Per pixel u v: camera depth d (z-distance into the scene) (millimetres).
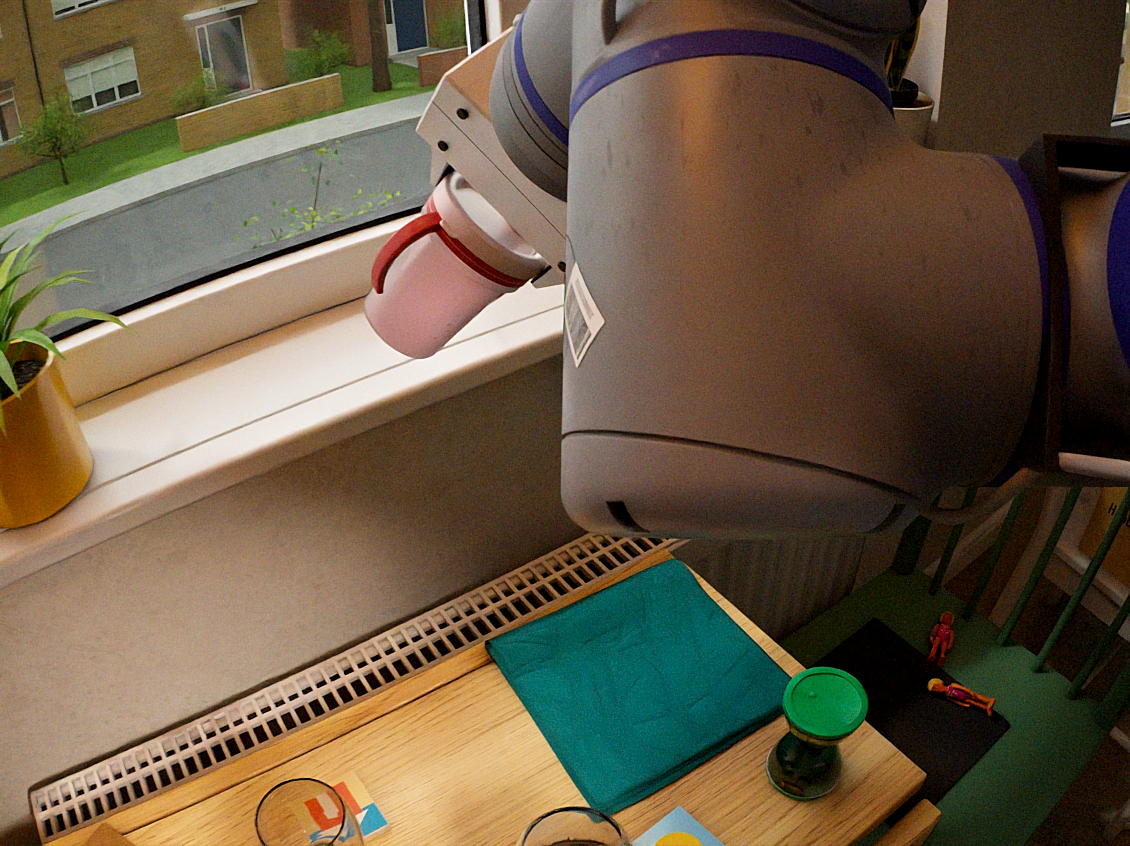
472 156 392
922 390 191
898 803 552
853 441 184
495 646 669
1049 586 1646
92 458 572
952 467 207
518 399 755
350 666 736
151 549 609
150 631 643
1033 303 181
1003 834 779
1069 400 187
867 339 187
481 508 796
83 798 602
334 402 623
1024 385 187
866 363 188
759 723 615
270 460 591
